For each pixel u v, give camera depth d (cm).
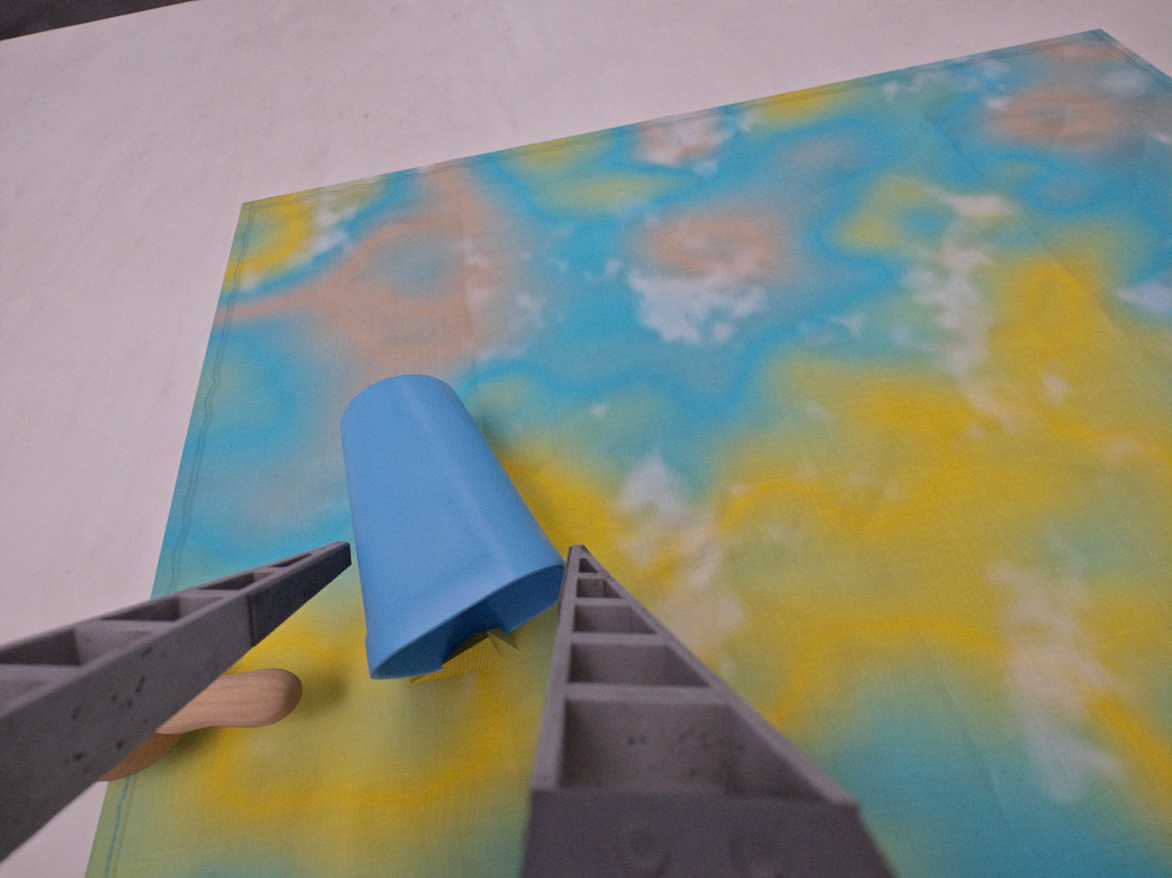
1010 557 16.4
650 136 28.9
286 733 16.1
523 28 36.6
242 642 10.0
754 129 28.2
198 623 8.9
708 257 24.0
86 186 32.6
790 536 17.5
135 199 31.3
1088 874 12.7
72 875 15.0
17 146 35.9
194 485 20.9
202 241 28.6
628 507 18.5
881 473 18.2
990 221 23.3
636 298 23.3
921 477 18.0
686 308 22.7
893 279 22.3
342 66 36.6
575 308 23.4
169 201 30.8
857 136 27.1
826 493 18.0
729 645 16.0
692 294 23.0
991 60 29.0
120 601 18.9
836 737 14.6
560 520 18.6
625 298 23.3
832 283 22.5
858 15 32.9
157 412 23.1
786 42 32.2
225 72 38.0
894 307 21.6
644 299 23.2
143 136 34.8
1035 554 16.4
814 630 16.0
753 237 24.3
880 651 15.5
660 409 20.4
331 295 25.4
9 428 23.5
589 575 11.1
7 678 6.8
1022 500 17.2
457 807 14.7
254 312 25.4
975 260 22.3
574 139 29.5
